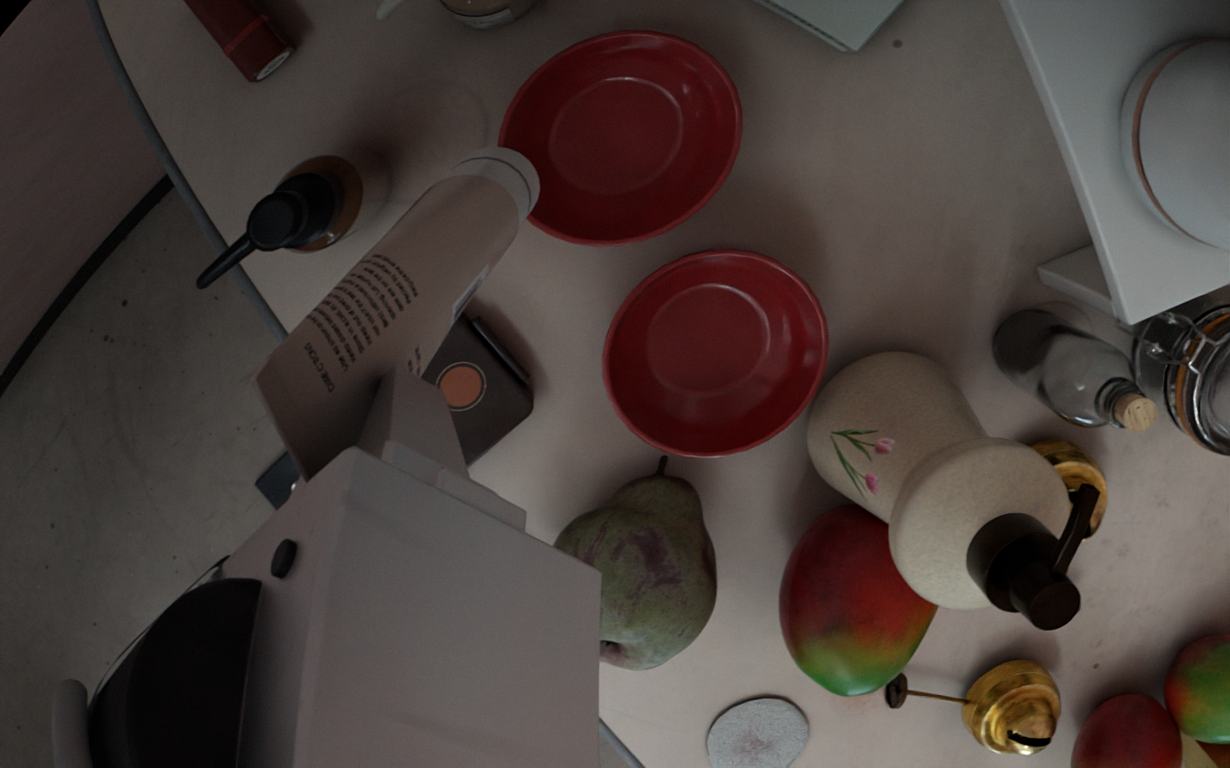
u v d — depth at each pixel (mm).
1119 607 545
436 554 124
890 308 378
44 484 762
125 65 143
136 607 959
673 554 363
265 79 195
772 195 325
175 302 736
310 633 102
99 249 570
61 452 754
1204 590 561
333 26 194
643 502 365
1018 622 525
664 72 264
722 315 349
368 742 108
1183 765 668
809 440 391
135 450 826
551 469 370
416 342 165
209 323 783
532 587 143
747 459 404
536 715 140
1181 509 512
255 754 104
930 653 517
